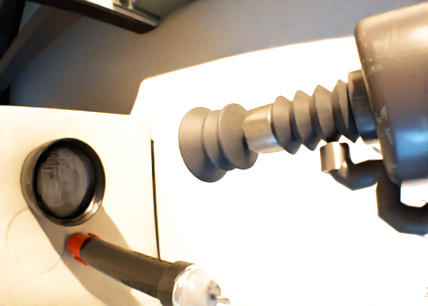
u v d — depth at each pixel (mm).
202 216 287
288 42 228
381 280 184
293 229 232
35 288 175
